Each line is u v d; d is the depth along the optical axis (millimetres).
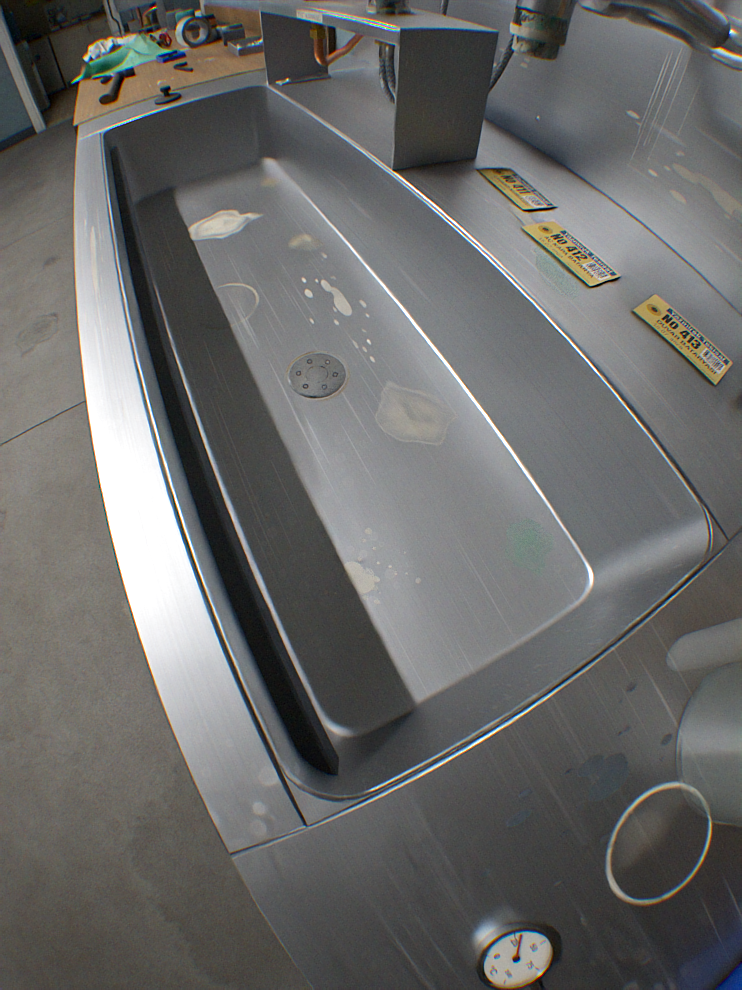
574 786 177
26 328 1556
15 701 924
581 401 321
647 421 275
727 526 239
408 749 220
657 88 283
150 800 847
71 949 605
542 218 384
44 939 603
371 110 516
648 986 113
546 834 166
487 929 144
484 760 185
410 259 465
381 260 529
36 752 868
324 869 161
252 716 195
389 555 392
